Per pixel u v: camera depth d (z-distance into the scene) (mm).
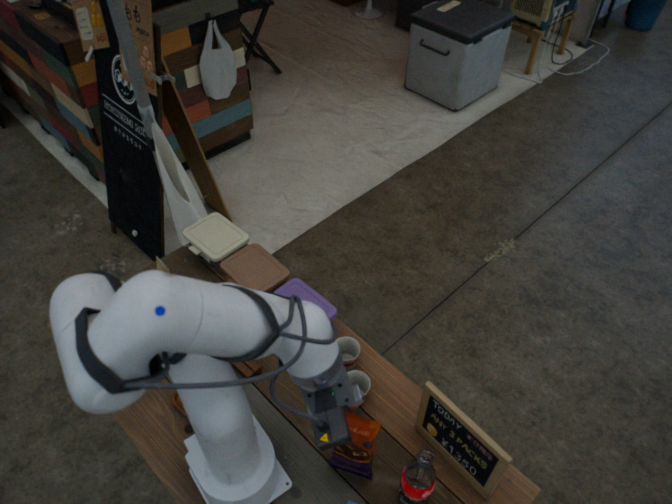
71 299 575
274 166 2666
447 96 2990
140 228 2111
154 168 1868
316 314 680
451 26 2779
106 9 1731
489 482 832
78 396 521
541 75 3317
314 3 4070
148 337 507
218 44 2352
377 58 3455
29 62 2327
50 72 2165
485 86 3090
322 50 3529
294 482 895
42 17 2059
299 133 2866
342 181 2588
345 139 2826
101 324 514
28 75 2462
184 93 2377
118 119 1930
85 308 550
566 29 3395
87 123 2151
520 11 3170
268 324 605
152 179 1905
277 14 3922
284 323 619
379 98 3110
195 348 553
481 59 2894
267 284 1108
